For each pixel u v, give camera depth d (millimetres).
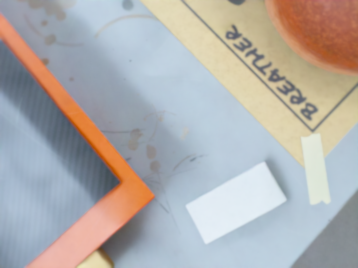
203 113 349
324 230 1239
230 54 368
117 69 350
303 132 356
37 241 264
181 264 311
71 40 352
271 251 323
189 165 334
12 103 268
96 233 260
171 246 314
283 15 301
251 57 370
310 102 365
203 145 341
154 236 314
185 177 331
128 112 340
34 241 265
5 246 265
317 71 375
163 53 360
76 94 339
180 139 340
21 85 271
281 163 346
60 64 344
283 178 342
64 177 261
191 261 313
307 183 342
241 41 373
